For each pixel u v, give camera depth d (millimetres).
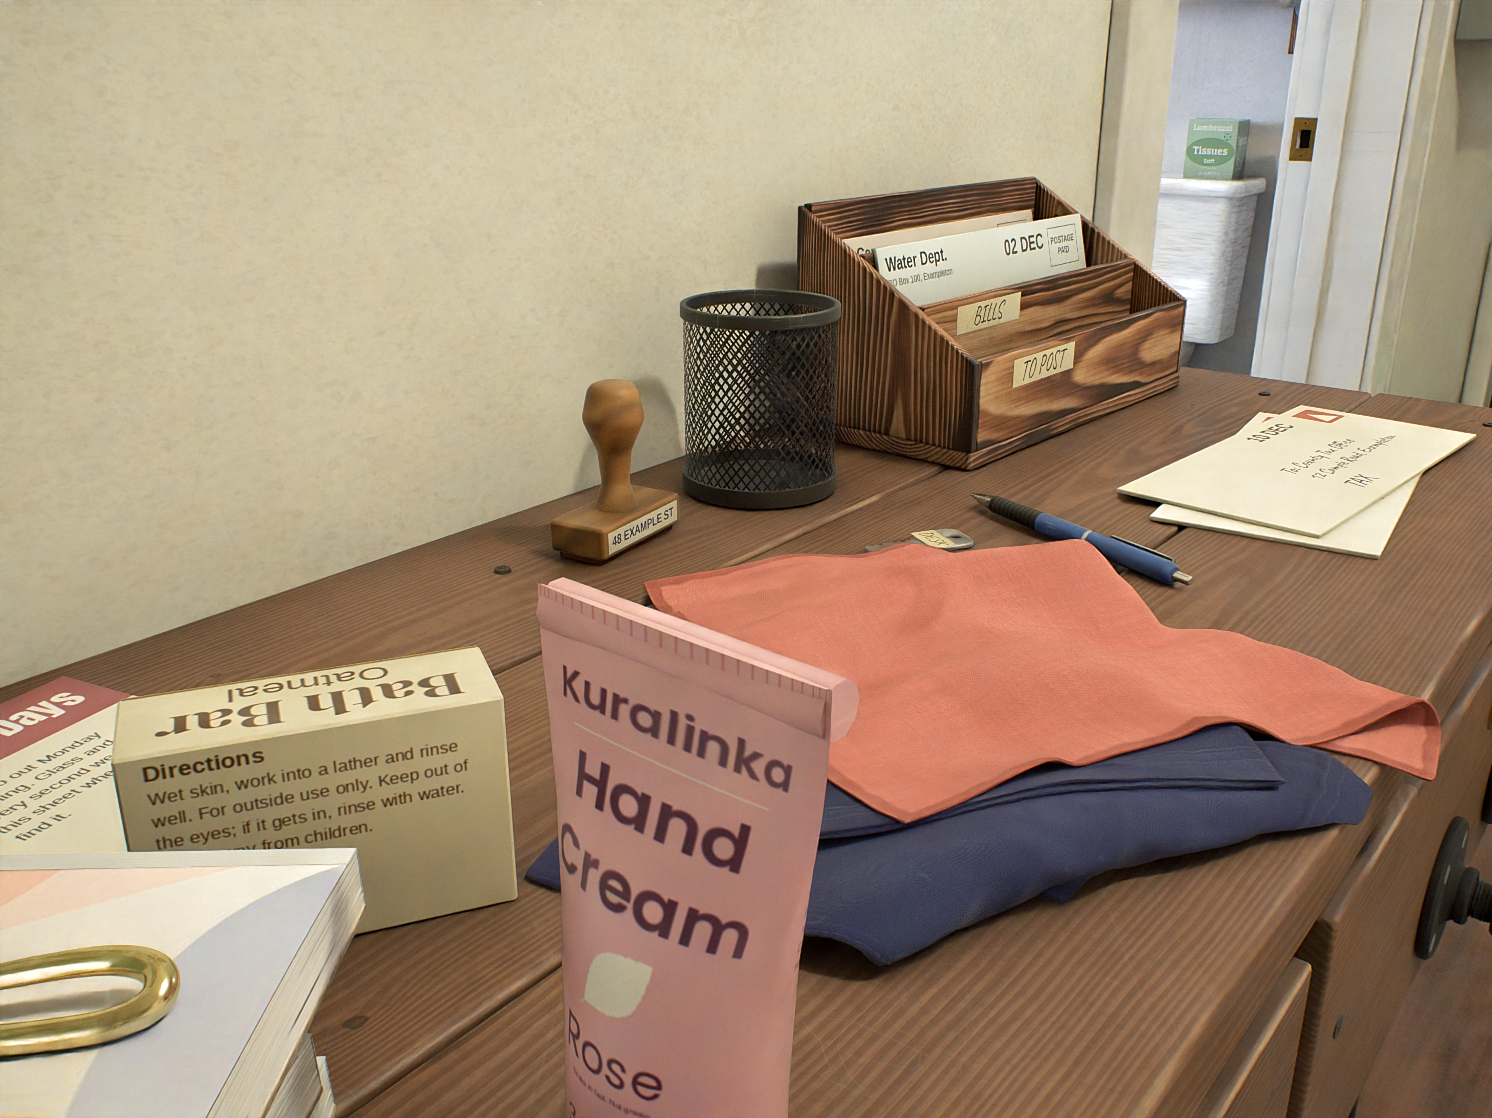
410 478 617
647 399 736
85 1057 210
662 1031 226
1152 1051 306
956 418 730
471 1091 295
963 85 928
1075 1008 320
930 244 792
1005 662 457
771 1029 229
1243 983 338
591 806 238
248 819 326
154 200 494
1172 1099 305
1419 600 561
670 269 728
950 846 354
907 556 585
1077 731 428
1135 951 341
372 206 569
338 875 263
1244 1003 344
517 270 641
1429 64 1876
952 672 458
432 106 582
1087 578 527
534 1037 311
